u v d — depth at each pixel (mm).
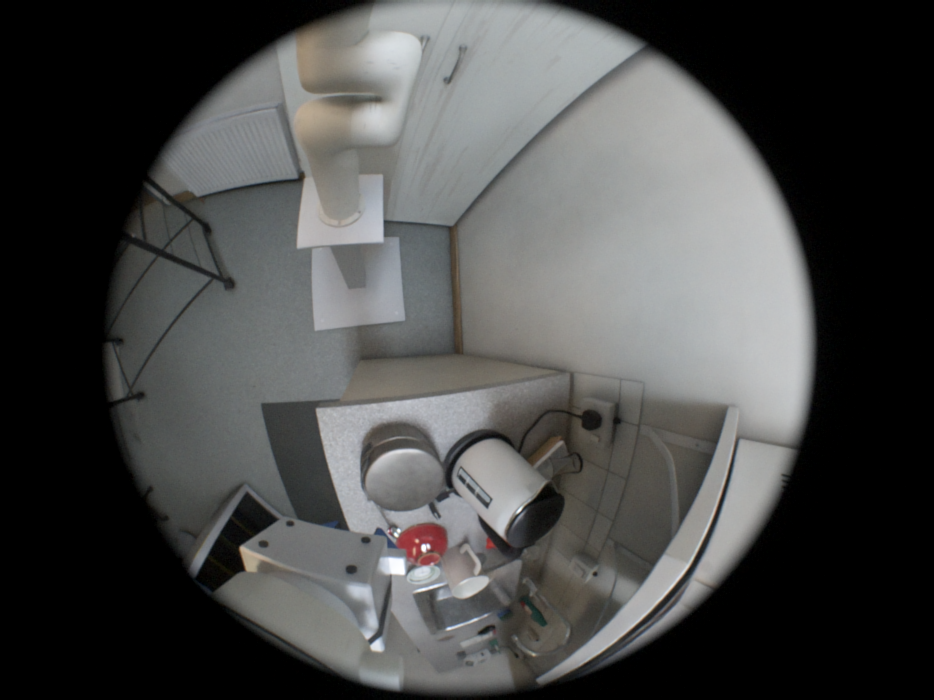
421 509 422
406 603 399
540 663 393
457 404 450
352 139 219
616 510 400
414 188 859
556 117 459
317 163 245
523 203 709
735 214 155
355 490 369
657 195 291
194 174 438
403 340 1296
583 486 518
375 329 1233
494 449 403
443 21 146
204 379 802
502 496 296
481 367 778
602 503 446
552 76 285
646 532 305
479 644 542
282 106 419
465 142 589
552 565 574
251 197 861
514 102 401
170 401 660
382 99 181
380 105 190
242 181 702
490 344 1026
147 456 473
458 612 550
